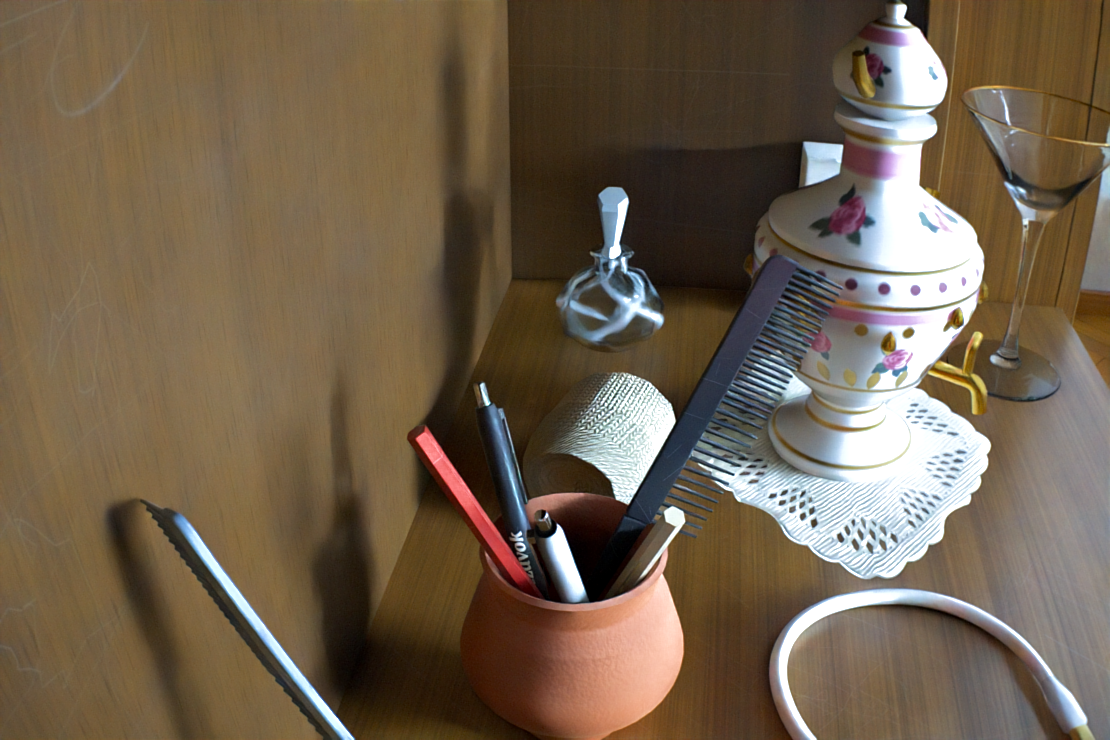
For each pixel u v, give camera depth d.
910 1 0.641
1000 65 0.669
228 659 0.303
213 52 0.266
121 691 0.235
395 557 0.498
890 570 0.489
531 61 0.702
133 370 0.240
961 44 0.668
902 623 0.457
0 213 0.180
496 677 0.369
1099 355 1.985
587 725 0.363
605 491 0.502
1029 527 0.514
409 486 0.518
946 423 0.606
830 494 0.545
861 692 0.421
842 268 0.485
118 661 0.234
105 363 0.226
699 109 0.702
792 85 0.684
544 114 0.720
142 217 0.238
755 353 0.359
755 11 0.662
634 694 0.366
